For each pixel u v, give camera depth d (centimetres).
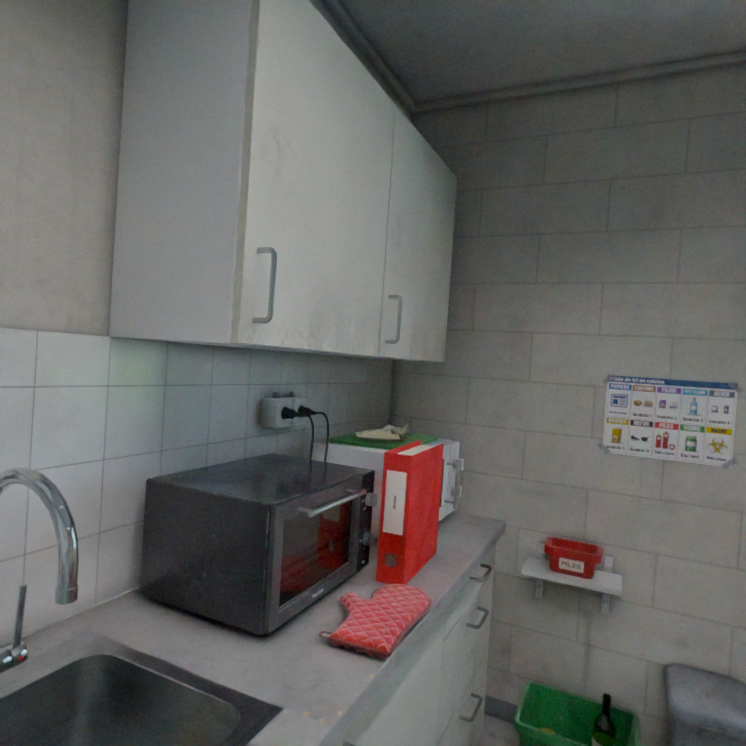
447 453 184.0
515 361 221.2
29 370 94.2
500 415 223.5
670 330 197.3
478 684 182.5
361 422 215.4
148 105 105.0
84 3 99.9
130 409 114.0
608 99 207.5
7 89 88.9
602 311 207.3
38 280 95.6
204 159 98.7
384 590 119.9
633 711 200.7
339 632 100.3
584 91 211.3
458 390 231.4
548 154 216.8
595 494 207.4
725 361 189.9
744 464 187.0
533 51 194.9
